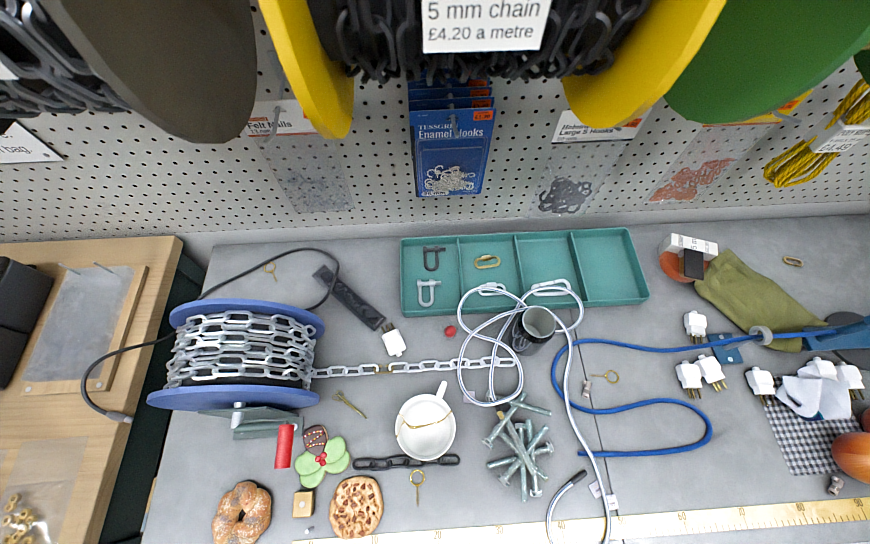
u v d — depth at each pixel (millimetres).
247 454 634
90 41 172
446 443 594
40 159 566
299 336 590
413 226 805
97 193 649
